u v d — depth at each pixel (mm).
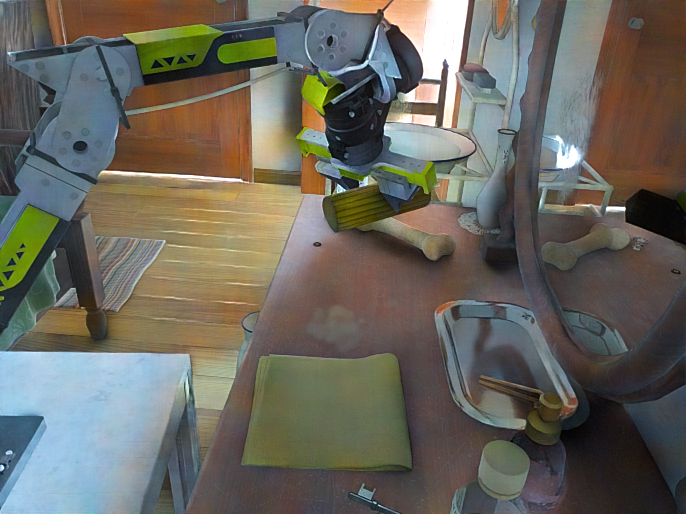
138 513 536
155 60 455
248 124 3139
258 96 3084
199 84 3080
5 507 533
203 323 1998
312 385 597
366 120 591
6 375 701
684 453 522
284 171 3271
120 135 3253
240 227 2742
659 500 490
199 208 2927
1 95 2584
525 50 1222
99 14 2936
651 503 486
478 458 524
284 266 842
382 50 548
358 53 537
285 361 628
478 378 624
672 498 493
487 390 606
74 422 637
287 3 2850
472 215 1060
